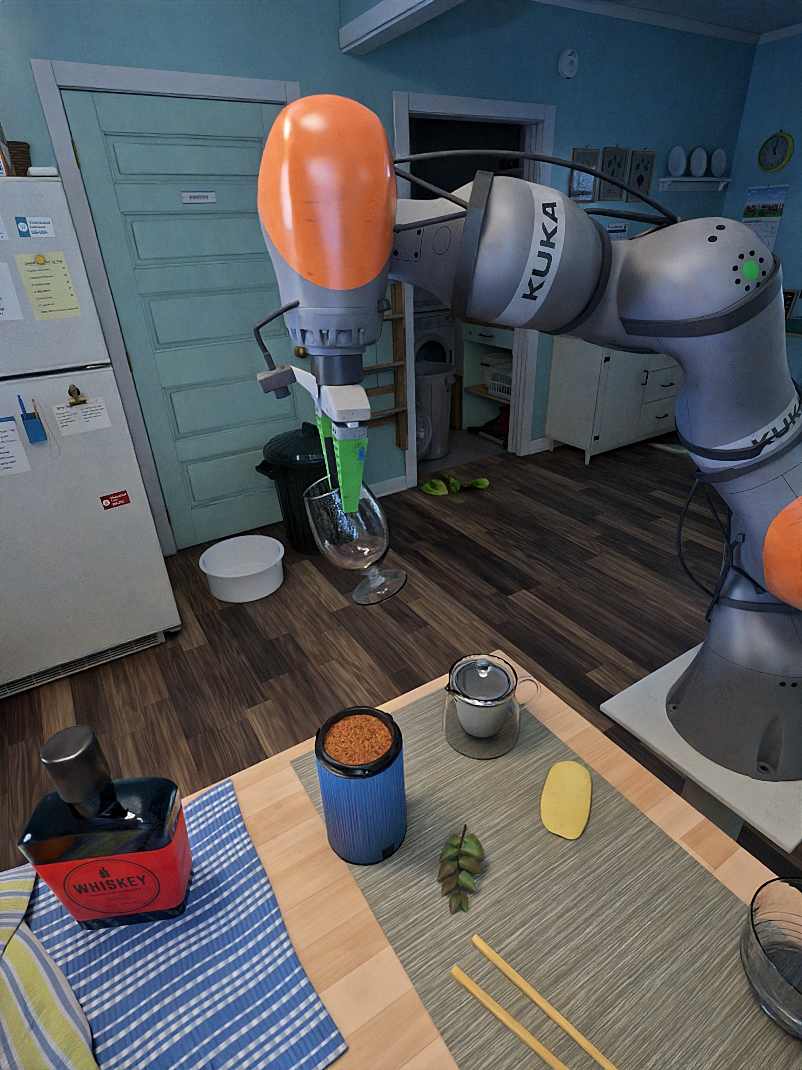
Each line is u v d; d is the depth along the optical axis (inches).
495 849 24.89
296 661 90.02
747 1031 19.03
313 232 19.49
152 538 84.77
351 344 21.82
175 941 22.03
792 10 134.63
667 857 24.31
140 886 21.48
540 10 118.52
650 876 23.63
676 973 20.56
